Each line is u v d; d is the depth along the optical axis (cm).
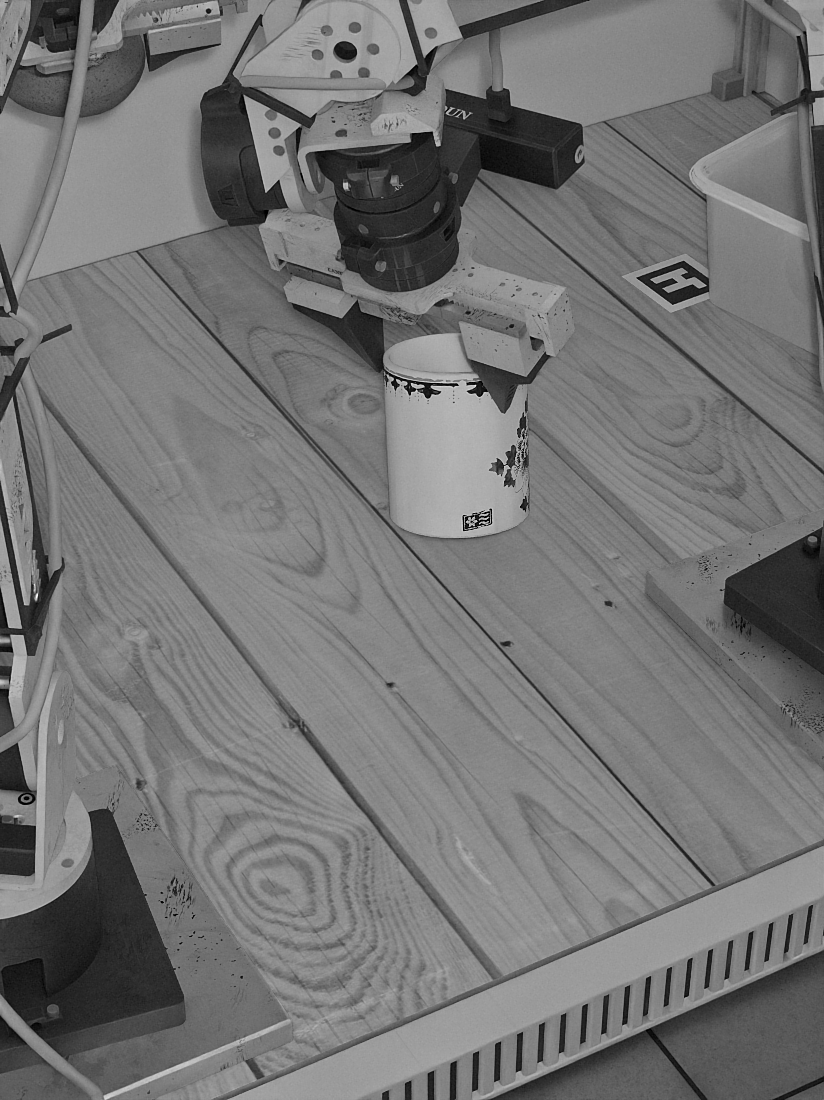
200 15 125.5
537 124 133.4
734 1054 216.9
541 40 185.8
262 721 138.3
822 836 131.1
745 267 167.6
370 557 150.0
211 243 178.8
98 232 175.6
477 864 129.5
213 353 167.5
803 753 136.2
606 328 169.9
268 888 128.2
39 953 116.2
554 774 134.9
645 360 166.8
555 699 139.7
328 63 122.0
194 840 130.9
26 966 119.7
